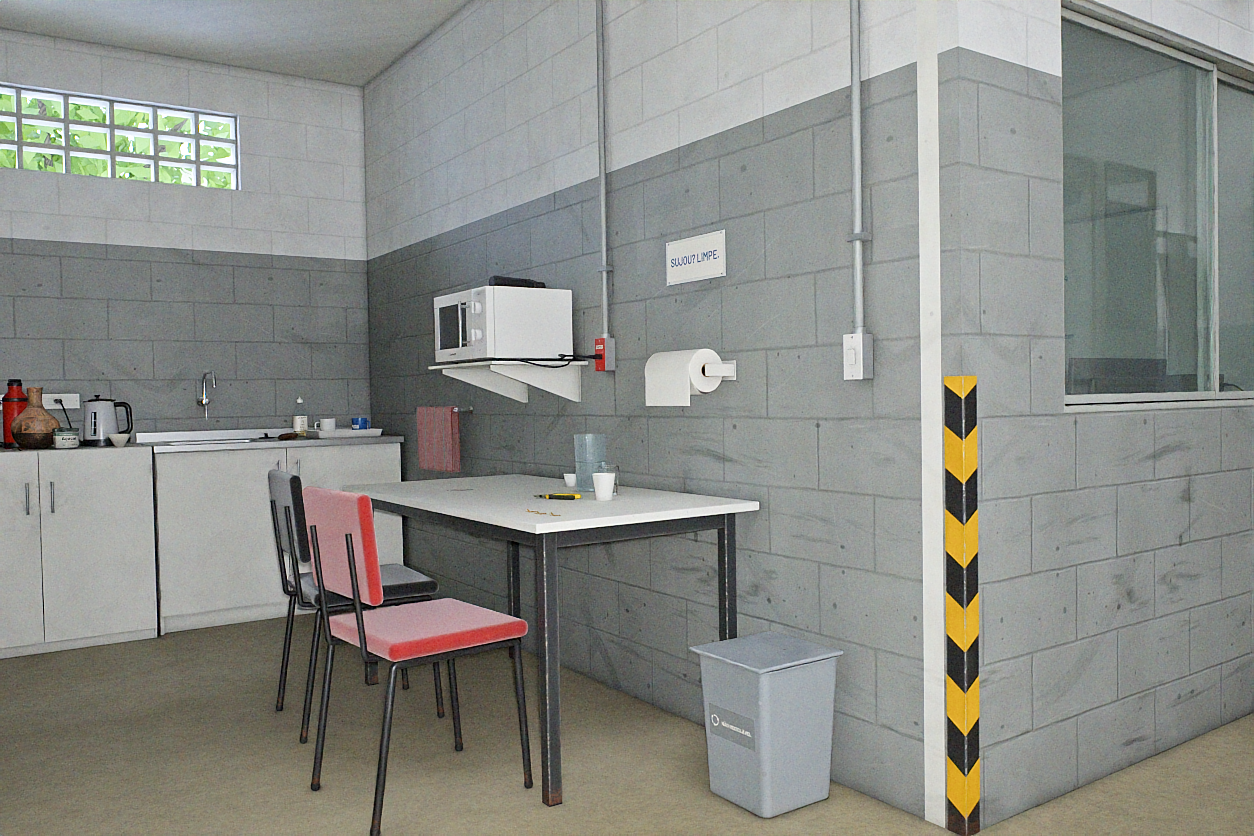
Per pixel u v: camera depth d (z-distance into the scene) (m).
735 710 2.513
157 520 4.521
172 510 4.538
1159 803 2.496
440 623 2.619
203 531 4.615
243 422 5.215
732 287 2.975
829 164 2.632
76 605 4.288
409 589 3.205
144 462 4.436
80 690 3.669
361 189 5.563
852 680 2.619
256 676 3.823
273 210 5.290
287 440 4.868
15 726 3.263
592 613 3.693
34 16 4.442
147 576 4.448
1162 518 2.832
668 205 3.227
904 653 2.471
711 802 2.563
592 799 2.596
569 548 3.818
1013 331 2.416
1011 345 2.412
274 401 5.304
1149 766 2.742
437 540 4.874
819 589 2.711
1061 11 2.582
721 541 2.894
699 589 3.152
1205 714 2.993
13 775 2.827
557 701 2.561
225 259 5.154
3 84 4.616
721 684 2.552
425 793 2.655
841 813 2.479
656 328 3.303
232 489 4.687
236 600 4.702
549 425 3.918
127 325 4.894
